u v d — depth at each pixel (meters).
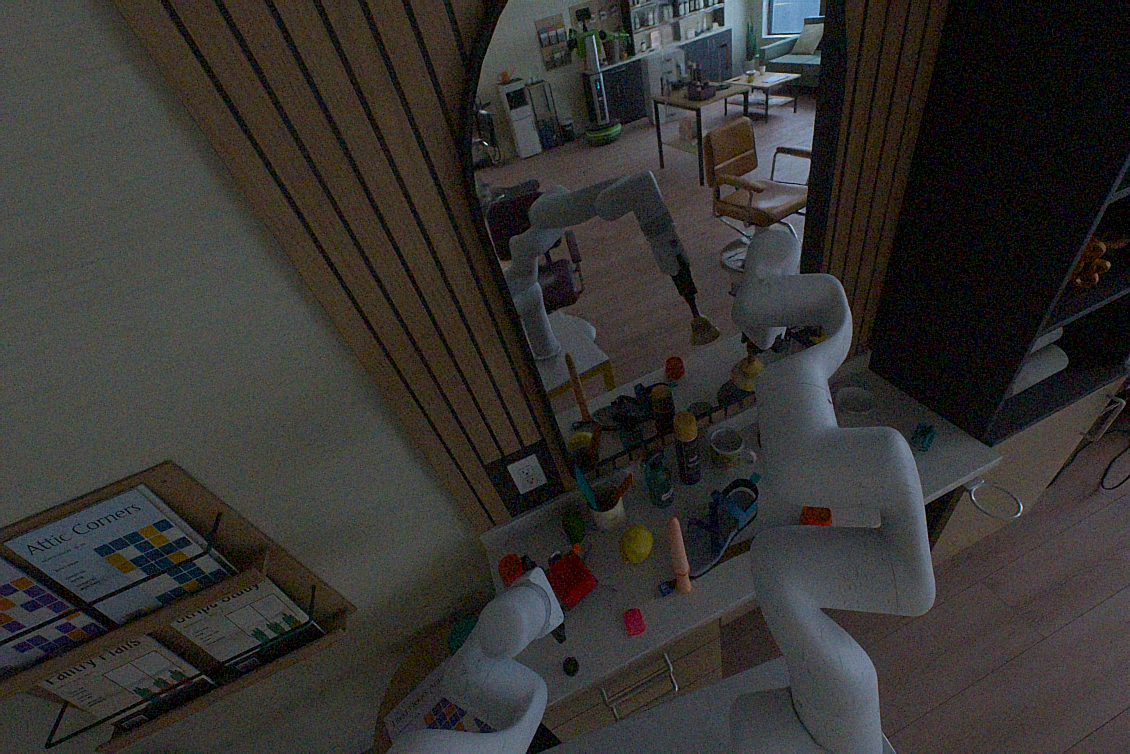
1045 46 0.744
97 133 0.552
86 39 0.509
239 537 0.928
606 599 1.048
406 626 1.321
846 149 0.936
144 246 0.628
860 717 0.452
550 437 1.075
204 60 0.537
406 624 1.315
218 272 0.676
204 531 0.891
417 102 0.629
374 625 1.265
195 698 1.050
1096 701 1.299
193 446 0.805
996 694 1.356
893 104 0.913
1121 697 1.294
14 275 0.596
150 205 0.607
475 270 0.795
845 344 0.570
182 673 1.027
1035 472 1.390
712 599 0.998
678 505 1.186
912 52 0.865
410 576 1.207
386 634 1.307
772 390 0.542
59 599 0.828
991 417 1.084
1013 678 1.374
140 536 0.821
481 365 0.897
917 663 1.451
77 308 0.639
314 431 0.875
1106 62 0.689
